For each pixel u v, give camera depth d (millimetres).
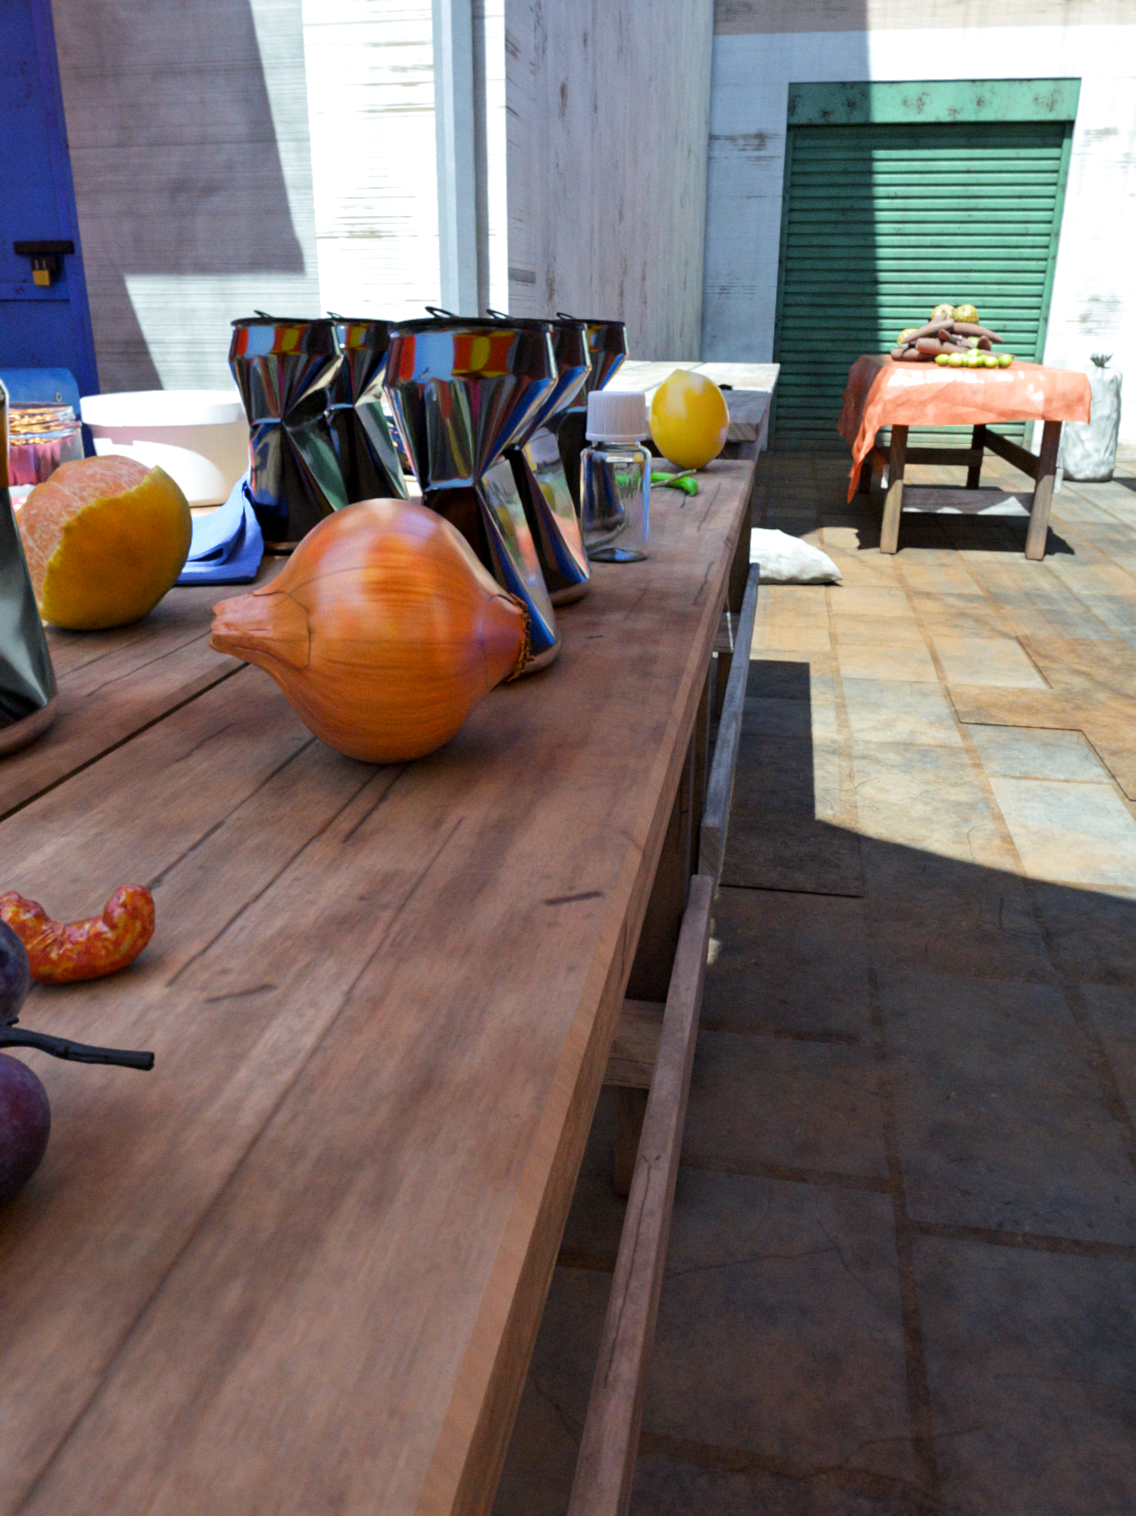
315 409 615
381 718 283
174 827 276
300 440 578
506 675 313
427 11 2373
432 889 247
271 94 2487
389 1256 150
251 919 234
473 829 276
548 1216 171
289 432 561
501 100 2408
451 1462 124
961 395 4154
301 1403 129
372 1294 144
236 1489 119
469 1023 200
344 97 2462
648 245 4836
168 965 217
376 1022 200
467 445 344
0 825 277
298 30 2431
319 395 595
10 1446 123
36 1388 130
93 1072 186
